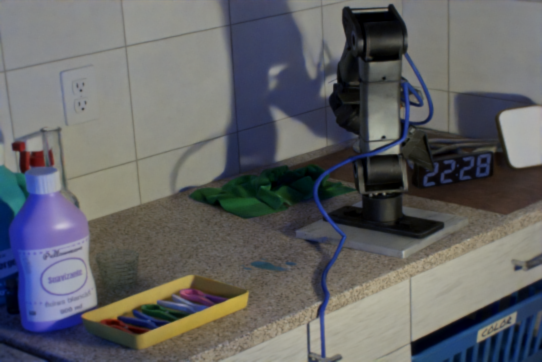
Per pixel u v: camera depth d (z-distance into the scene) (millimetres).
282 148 2709
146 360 1796
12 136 2221
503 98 2783
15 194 1979
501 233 2285
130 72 2372
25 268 1865
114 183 2407
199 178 2559
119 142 2393
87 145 2341
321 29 2709
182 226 2331
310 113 2746
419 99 2208
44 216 1845
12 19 2166
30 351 1862
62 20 2239
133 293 2033
